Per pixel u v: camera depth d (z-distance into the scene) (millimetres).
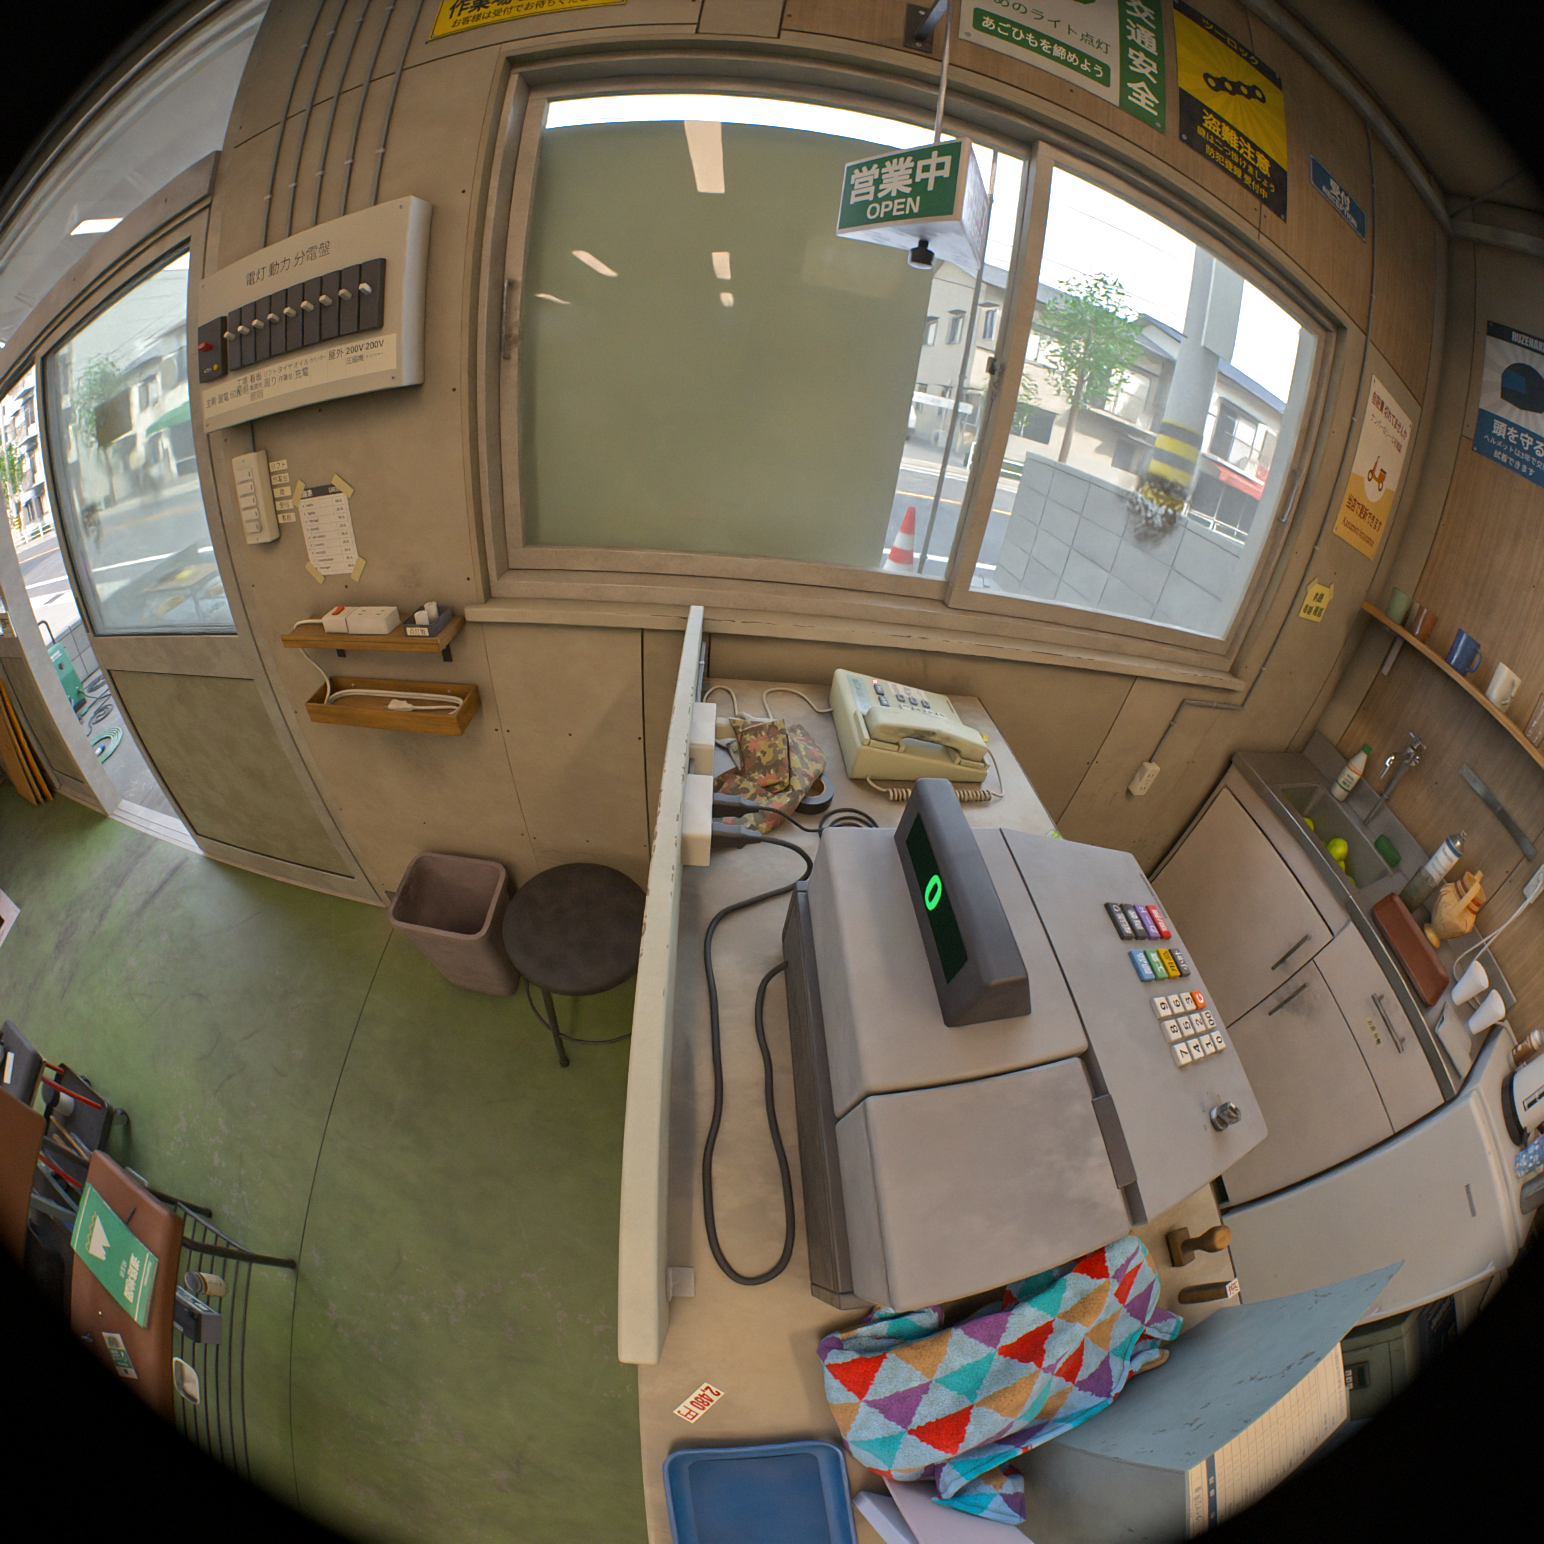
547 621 781
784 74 374
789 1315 200
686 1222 258
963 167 290
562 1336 484
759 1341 181
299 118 219
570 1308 547
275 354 423
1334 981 614
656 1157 217
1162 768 1092
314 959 1064
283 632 756
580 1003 1187
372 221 361
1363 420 548
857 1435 99
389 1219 589
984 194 369
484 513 716
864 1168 202
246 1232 367
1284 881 838
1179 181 373
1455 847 479
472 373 578
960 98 369
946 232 362
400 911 970
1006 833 389
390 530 682
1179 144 326
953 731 672
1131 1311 146
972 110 387
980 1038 248
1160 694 956
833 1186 229
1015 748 1013
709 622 801
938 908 287
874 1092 225
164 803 1269
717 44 313
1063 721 980
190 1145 454
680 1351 169
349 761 947
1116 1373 97
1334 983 612
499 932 1060
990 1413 90
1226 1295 114
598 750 957
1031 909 327
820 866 376
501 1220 683
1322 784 974
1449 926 427
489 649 822
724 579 864
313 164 293
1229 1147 180
